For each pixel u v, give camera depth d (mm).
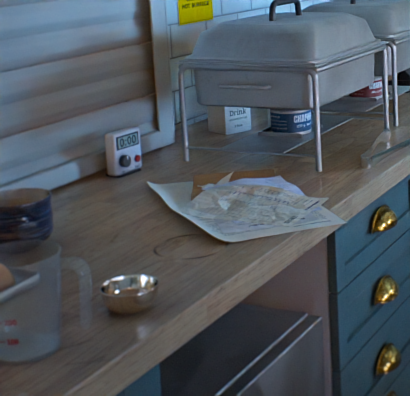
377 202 1770
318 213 1451
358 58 1842
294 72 1682
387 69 2070
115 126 1824
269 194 1530
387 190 1706
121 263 1261
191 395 1317
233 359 1424
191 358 1433
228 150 1762
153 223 1434
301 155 1699
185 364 1414
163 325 1053
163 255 1286
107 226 1428
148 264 1252
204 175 1671
